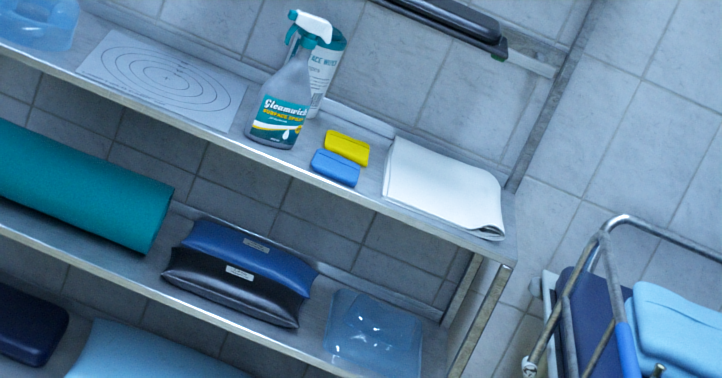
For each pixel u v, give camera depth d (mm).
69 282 3226
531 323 3166
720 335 2672
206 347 3255
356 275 3148
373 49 2973
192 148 3085
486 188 2897
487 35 2659
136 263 2841
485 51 2954
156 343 3077
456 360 2768
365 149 2851
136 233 2806
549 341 2703
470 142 3027
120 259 2828
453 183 2898
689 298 3113
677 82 2943
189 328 3241
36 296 3231
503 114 2999
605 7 2899
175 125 2644
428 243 3118
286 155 2691
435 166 2917
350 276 3146
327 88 2930
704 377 2544
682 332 2603
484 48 2661
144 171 3113
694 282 3098
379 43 2967
